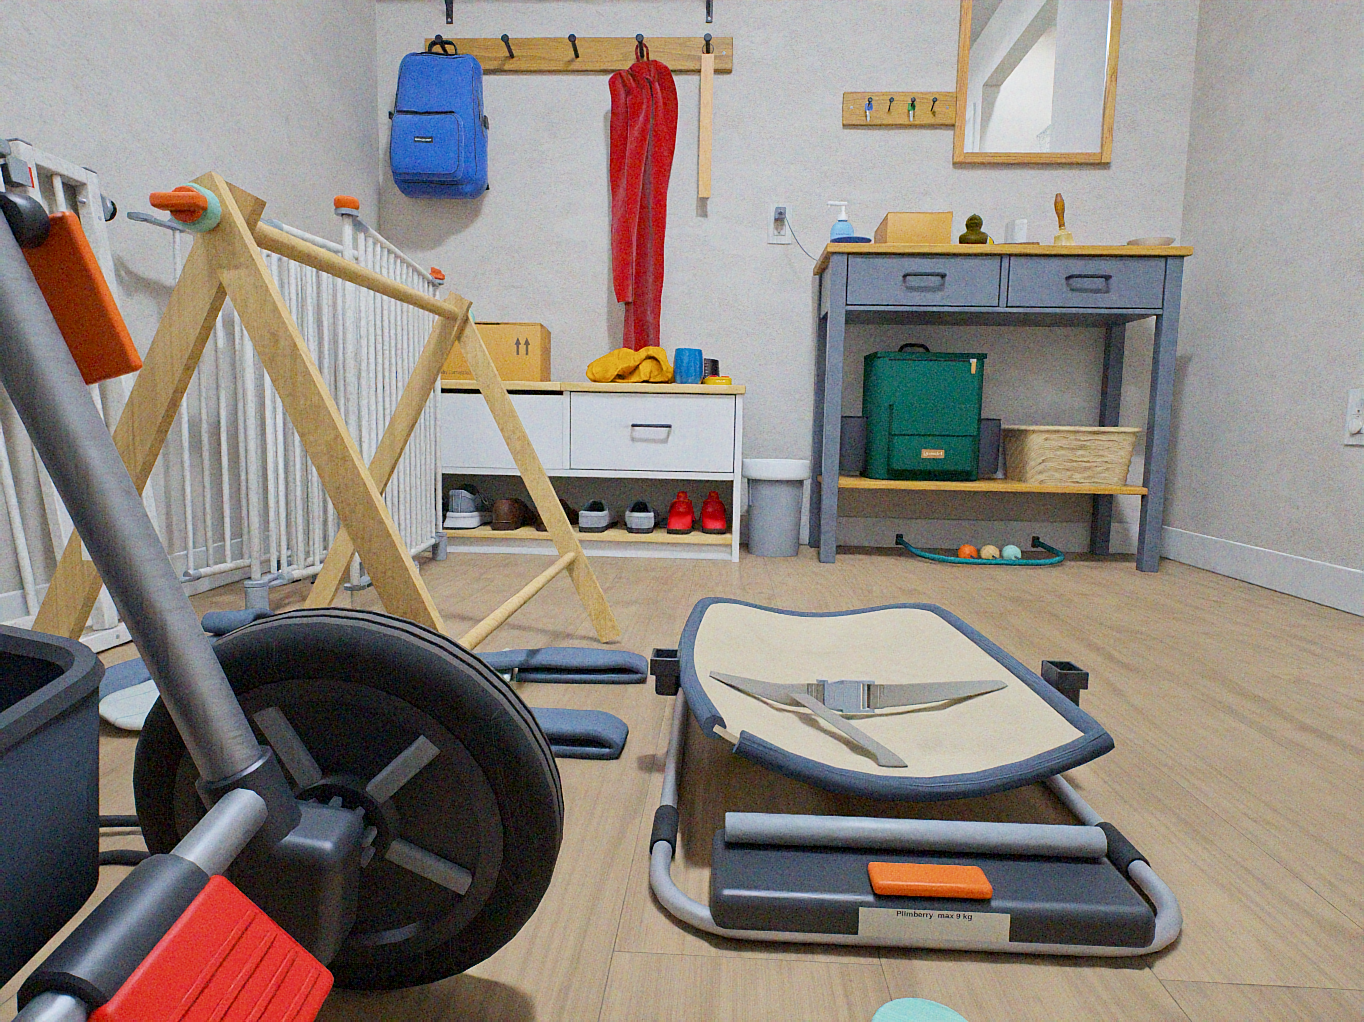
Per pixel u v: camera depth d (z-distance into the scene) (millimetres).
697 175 2418
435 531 2208
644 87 2312
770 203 2416
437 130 2233
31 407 333
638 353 2277
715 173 2415
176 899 311
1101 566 2209
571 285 2471
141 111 1470
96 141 1367
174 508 1585
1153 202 2359
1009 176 2373
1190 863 686
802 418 2476
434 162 2243
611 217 2444
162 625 361
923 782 640
